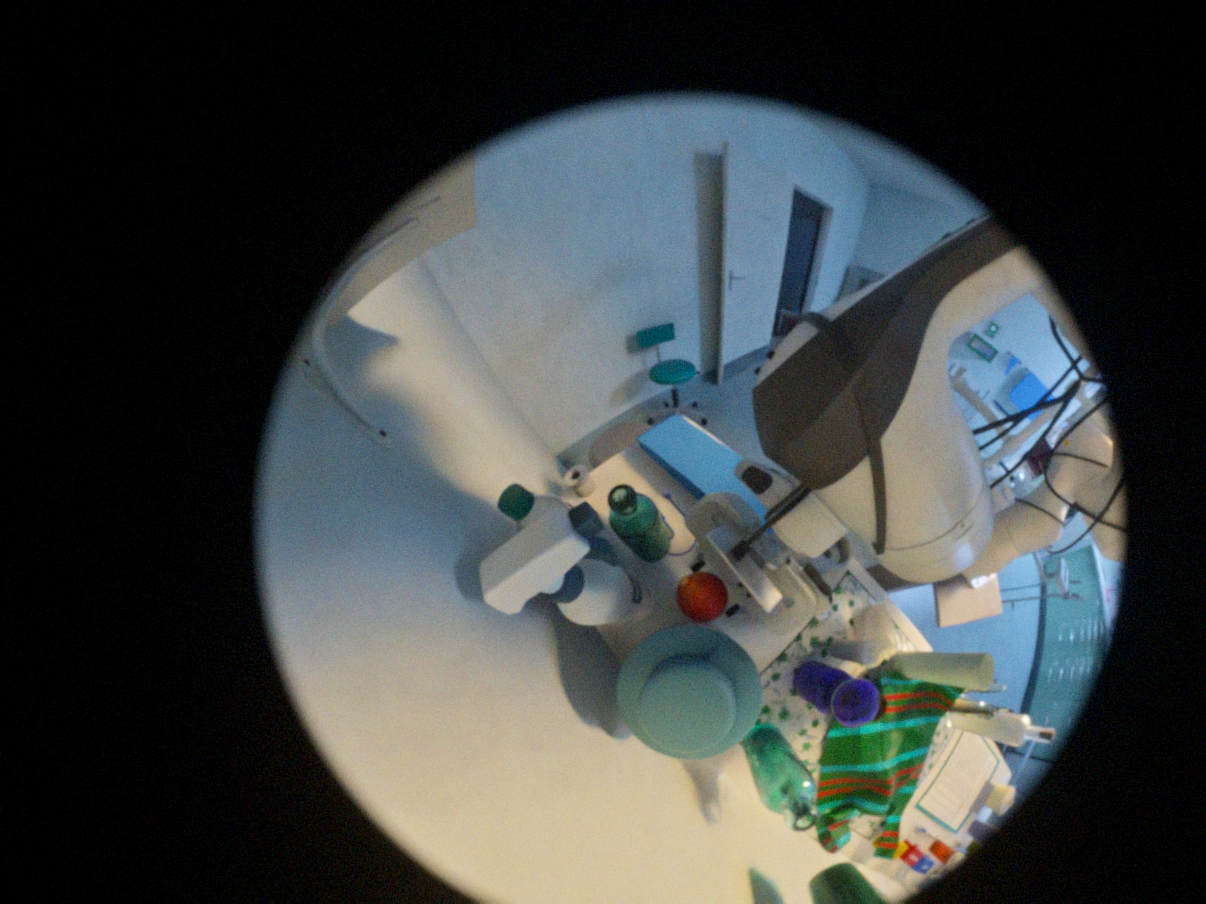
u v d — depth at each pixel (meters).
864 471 0.067
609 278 0.797
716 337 1.657
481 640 0.106
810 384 0.058
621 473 0.430
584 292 0.793
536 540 0.095
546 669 0.147
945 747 0.134
